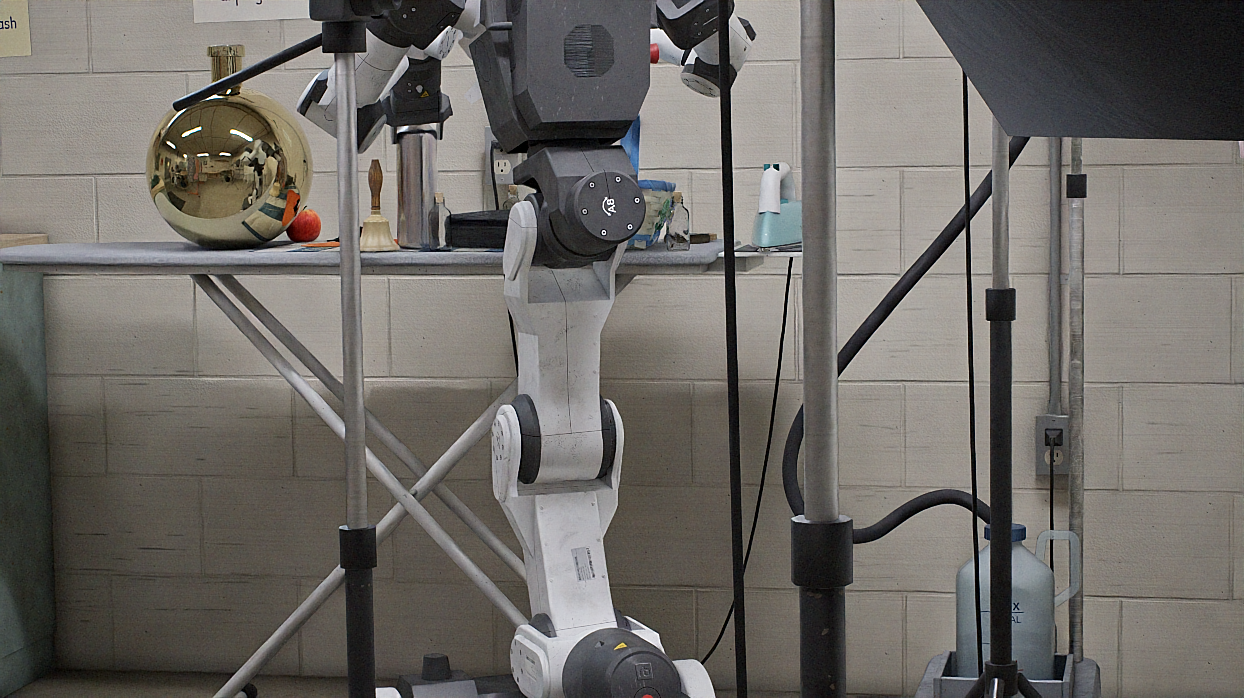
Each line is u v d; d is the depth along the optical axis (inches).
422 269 175.27
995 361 127.91
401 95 172.83
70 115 204.37
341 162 99.01
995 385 128.03
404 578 202.58
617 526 198.55
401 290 200.19
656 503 197.72
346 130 98.84
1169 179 187.27
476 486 200.57
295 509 203.87
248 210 178.47
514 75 154.71
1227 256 186.98
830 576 61.50
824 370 61.31
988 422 191.81
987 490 192.35
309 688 201.20
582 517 161.82
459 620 201.99
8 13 204.52
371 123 160.81
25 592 203.31
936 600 194.00
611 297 160.25
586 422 160.54
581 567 160.74
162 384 205.11
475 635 201.85
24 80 204.87
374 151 199.49
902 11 190.00
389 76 159.49
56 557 208.55
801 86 60.98
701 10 159.68
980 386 191.66
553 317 159.21
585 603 160.05
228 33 200.95
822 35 60.52
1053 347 189.42
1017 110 73.25
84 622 208.63
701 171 194.34
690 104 193.99
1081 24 65.96
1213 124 66.16
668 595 198.28
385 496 202.20
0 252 184.32
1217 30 61.66
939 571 193.73
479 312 199.07
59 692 201.25
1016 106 73.05
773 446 195.37
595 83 153.66
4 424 199.49
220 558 205.61
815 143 60.79
